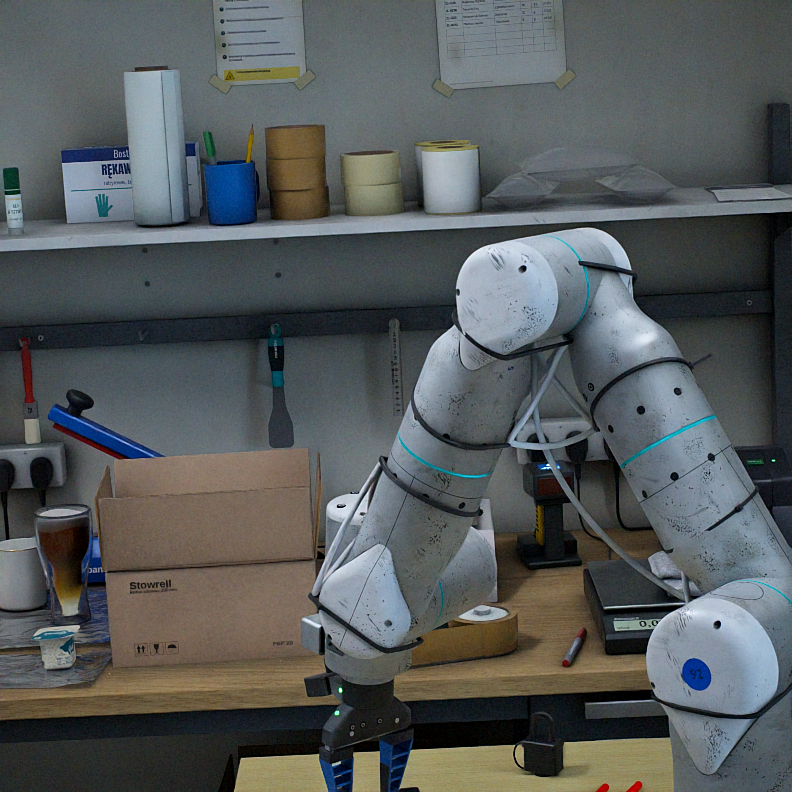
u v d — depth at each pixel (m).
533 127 3.442
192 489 3.149
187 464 3.148
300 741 3.656
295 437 3.548
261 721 2.902
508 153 3.451
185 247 3.484
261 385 3.530
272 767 2.656
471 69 3.423
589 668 2.851
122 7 3.407
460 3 3.402
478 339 1.945
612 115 3.438
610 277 1.991
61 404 3.538
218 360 3.522
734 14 3.405
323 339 3.514
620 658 2.886
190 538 2.920
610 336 1.958
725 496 1.914
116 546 2.917
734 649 1.807
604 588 3.032
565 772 2.589
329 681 2.352
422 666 2.895
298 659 2.954
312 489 3.566
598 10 3.404
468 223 3.180
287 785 2.593
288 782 2.603
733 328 3.508
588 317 1.978
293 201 3.247
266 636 2.961
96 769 3.668
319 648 2.302
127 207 3.373
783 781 1.858
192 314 3.507
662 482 1.926
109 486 3.094
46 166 3.459
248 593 2.947
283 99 3.435
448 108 3.437
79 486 3.567
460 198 3.208
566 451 3.497
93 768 3.668
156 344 3.517
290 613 2.956
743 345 3.513
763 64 3.420
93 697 2.849
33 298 3.503
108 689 2.867
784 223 3.343
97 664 2.978
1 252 3.487
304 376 3.527
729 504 1.913
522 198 3.399
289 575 2.945
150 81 3.194
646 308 3.463
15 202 3.235
